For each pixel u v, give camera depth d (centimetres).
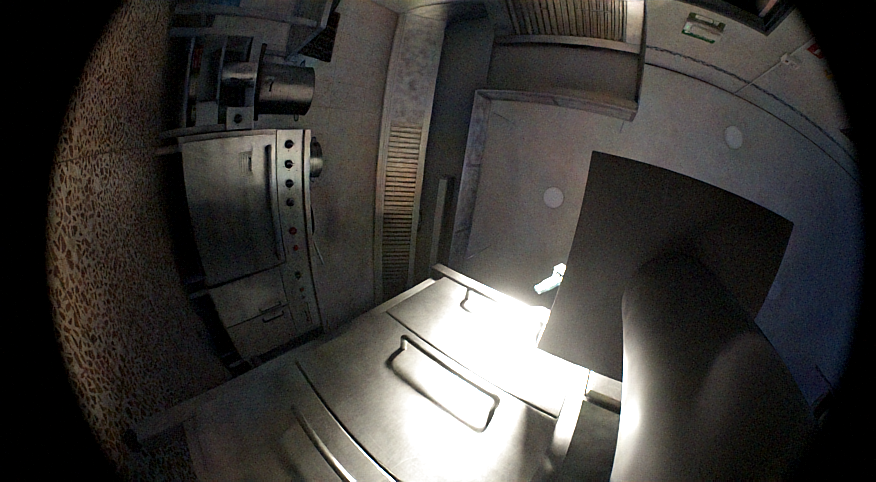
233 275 90.1
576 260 30.6
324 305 239.7
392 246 277.2
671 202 21.1
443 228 251.1
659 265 21.1
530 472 21.0
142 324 21.9
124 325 14.2
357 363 34.9
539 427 27.9
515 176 282.1
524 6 119.2
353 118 195.3
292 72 100.4
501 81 181.0
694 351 8.6
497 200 305.0
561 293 33.0
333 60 151.1
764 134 85.5
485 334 47.4
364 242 265.0
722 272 17.6
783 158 73.6
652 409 8.4
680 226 20.9
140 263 28.1
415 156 242.4
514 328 50.2
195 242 70.6
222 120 99.7
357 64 171.2
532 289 304.9
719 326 8.5
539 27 134.7
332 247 228.6
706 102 124.5
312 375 30.0
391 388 32.0
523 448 24.6
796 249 74.7
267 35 95.6
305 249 131.2
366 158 226.9
